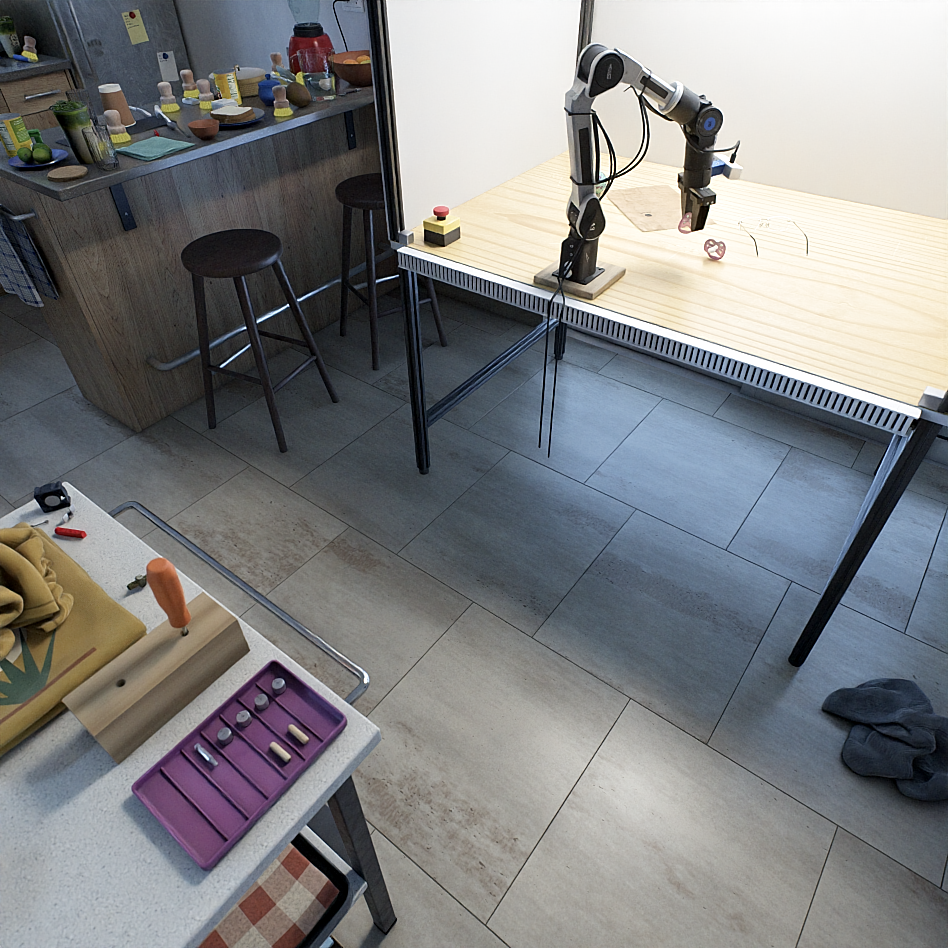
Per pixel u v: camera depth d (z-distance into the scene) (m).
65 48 3.002
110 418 2.525
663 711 1.607
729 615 1.808
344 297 2.801
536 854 1.380
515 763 1.521
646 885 1.334
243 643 0.856
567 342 2.861
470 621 1.811
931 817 1.418
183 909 0.656
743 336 1.337
